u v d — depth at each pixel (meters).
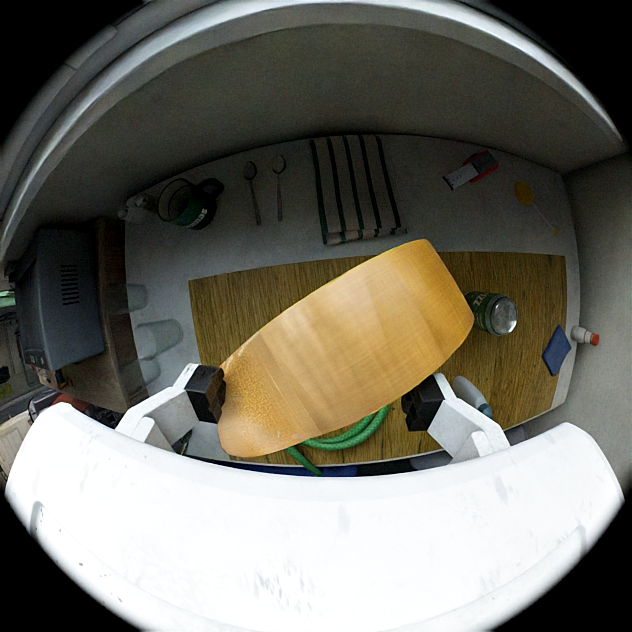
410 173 0.374
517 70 0.083
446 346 0.072
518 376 0.408
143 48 0.053
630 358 0.151
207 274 0.435
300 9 0.052
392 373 0.069
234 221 0.416
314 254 0.414
